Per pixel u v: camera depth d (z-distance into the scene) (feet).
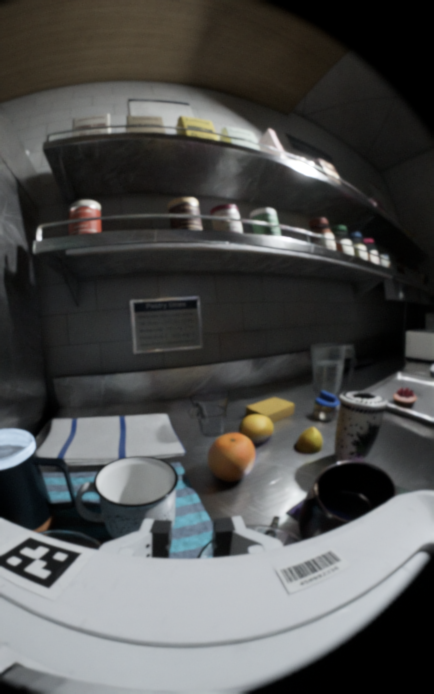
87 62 1.515
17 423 1.442
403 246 2.067
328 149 2.340
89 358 2.340
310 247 1.475
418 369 1.304
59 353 2.317
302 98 1.559
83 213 1.484
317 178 1.457
